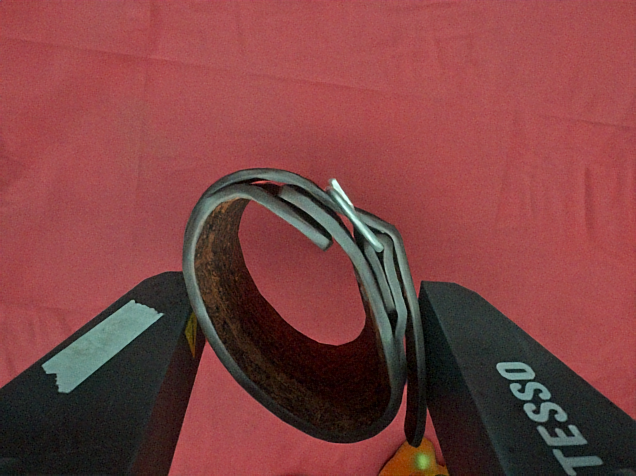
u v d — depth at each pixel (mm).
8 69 298
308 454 346
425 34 308
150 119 307
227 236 157
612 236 335
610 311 343
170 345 108
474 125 319
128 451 82
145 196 313
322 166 317
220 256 145
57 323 322
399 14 306
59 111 303
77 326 323
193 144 310
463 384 105
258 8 301
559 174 326
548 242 333
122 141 308
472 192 325
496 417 95
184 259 116
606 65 318
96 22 297
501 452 87
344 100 312
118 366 101
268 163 315
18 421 87
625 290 341
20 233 312
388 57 309
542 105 319
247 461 344
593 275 338
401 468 325
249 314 153
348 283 329
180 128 308
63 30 296
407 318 138
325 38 305
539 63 315
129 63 301
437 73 312
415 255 329
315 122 313
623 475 77
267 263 324
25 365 325
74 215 312
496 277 334
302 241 323
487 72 314
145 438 87
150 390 95
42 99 301
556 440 90
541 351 115
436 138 318
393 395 120
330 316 332
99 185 311
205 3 299
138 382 97
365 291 122
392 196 322
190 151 311
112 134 307
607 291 340
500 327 123
